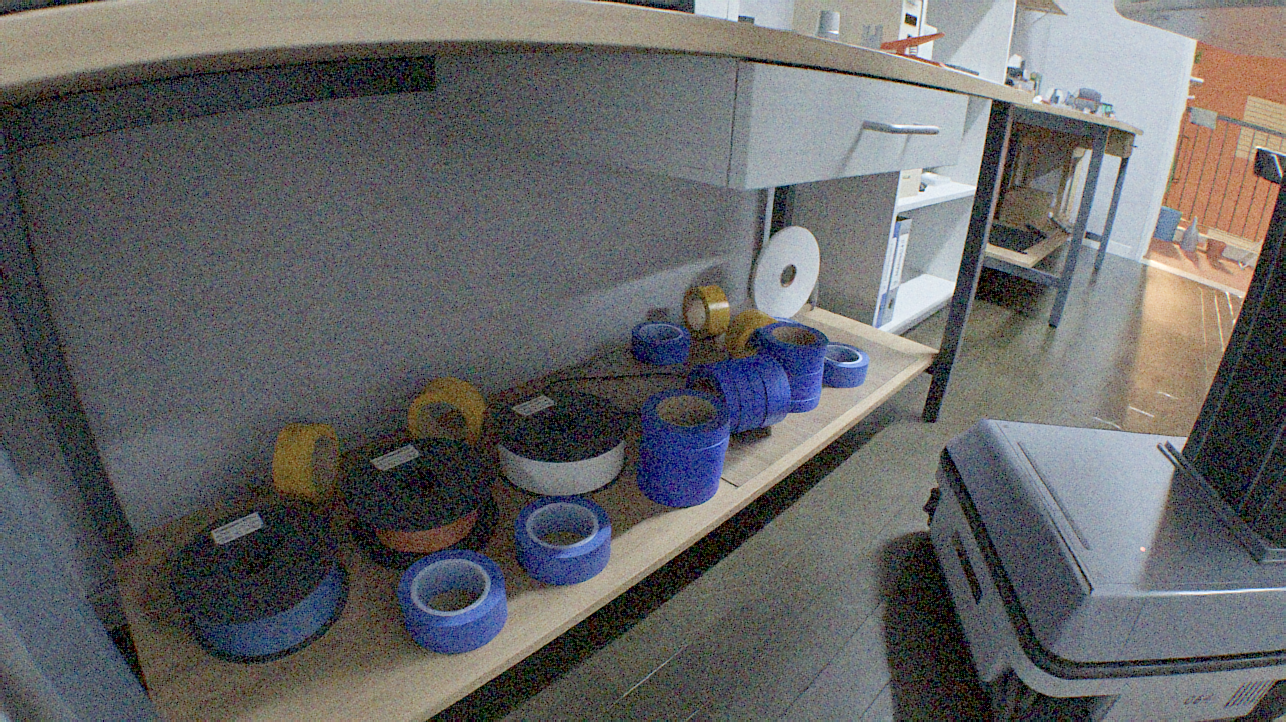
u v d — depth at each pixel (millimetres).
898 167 732
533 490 892
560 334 1259
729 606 930
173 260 699
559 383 1183
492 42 318
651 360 1268
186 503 812
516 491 897
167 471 777
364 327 945
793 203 1566
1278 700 621
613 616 903
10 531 232
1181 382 1737
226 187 718
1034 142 3331
